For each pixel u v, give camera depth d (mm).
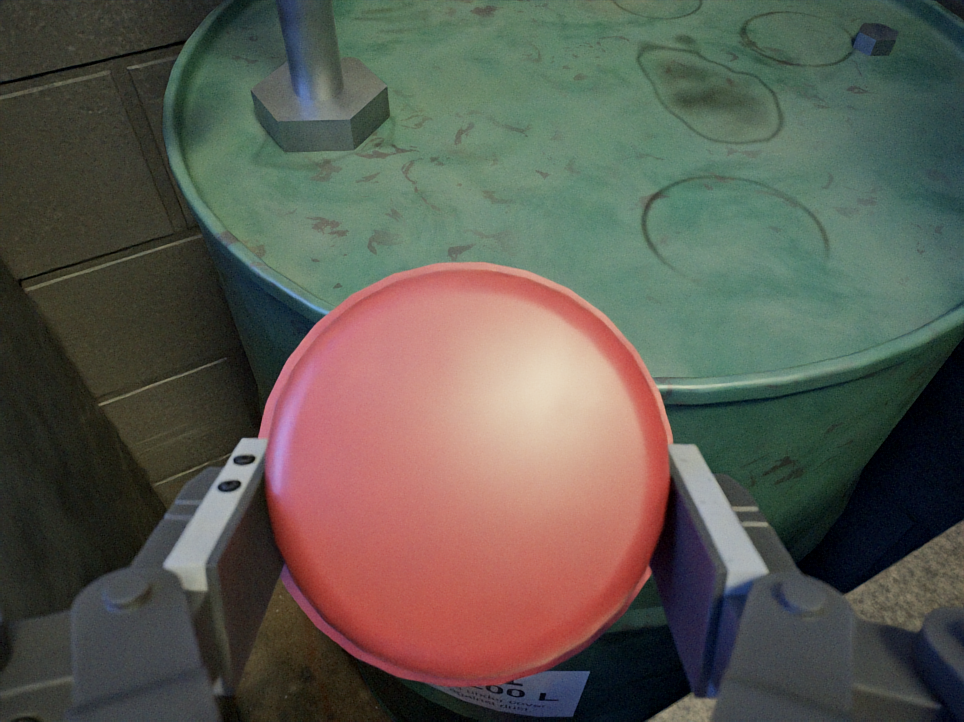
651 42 554
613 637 575
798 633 83
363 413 111
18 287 700
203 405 1002
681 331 366
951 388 715
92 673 76
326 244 405
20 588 413
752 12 587
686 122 485
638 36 560
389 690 920
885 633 90
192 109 490
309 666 1094
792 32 567
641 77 521
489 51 543
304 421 111
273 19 573
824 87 515
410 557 108
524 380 112
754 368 351
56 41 619
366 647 109
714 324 369
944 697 80
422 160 456
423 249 403
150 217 772
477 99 501
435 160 456
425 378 112
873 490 857
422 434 110
